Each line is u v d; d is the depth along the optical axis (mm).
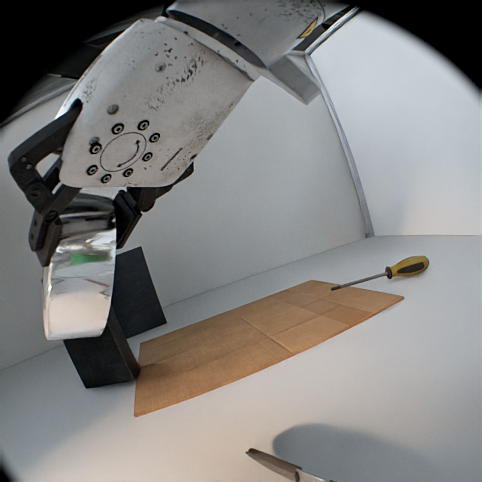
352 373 271
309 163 1010
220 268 953
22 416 324
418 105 623
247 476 177
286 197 997
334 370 288
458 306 313
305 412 236
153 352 490
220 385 322
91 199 181
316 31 1117
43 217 118
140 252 643
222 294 829
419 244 743
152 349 507
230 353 401
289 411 245
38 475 181
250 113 904
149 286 660
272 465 169
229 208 935
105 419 296
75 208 165
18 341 726
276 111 935
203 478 183
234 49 129
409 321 332
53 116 646
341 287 506
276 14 72
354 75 786
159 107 107
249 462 192
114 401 341
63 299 160
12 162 78
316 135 1004
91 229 170
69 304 165
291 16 75
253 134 921
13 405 373
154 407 300
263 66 122
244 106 892
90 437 259
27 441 248
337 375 277
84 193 182
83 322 182
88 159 106
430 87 533
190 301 865
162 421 275
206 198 904
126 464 209
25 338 737
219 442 225
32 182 99
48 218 123
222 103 135
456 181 642
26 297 727
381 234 1088
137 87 88
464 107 465
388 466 144
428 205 798
